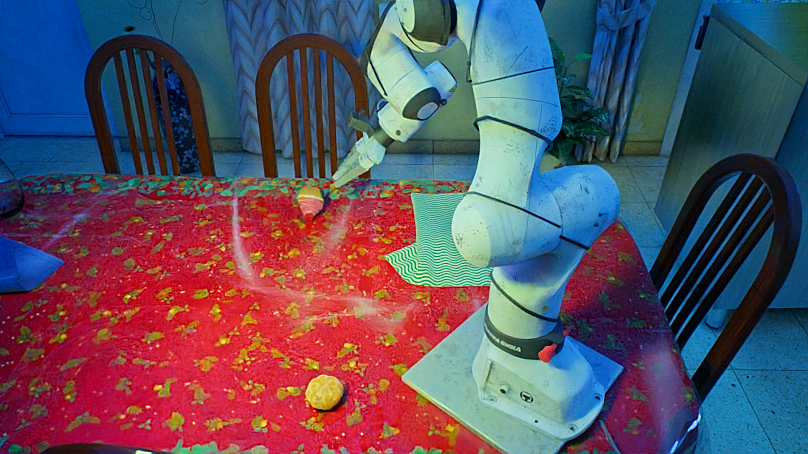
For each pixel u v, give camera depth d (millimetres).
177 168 1818
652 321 1174
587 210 822
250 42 2814
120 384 1057
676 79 2955
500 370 969
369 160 1340
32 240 1382
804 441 1832
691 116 2211
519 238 785
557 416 951
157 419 999
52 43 3061
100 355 1109
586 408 983
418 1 807
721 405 1937
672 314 1344
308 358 1103
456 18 810
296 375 1072
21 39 3051
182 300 1225
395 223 1433
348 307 1207
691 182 2219
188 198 1518
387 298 1229
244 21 2745
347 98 3029
